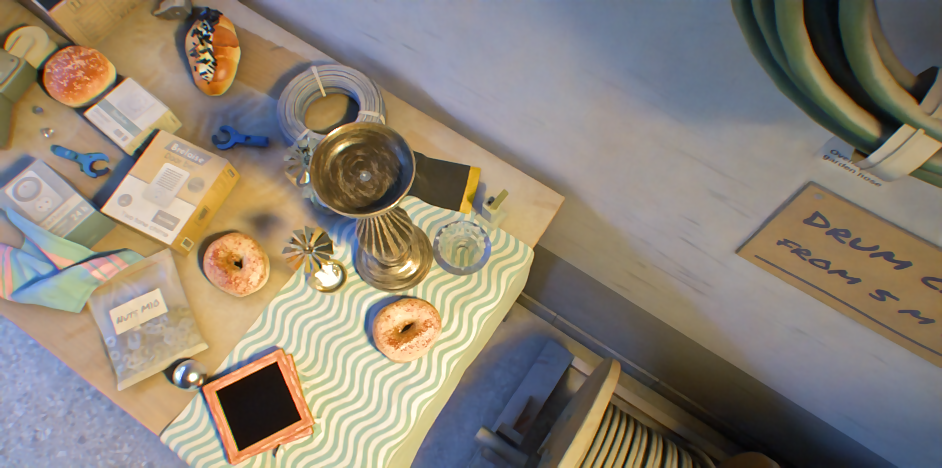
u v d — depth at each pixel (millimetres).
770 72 442
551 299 1523
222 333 887
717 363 1226
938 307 685
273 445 823
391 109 1009
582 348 1669
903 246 637
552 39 698
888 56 394
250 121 1000
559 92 775
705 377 1335
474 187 962
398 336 856
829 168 612
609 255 1099
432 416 980
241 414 832
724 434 1583
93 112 946
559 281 1376
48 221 877
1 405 1606
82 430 1588
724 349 1146
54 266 897
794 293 843
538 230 943
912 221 606
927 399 868
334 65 986
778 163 649
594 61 687
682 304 1090
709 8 539
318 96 1000
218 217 945
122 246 928
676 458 1181
